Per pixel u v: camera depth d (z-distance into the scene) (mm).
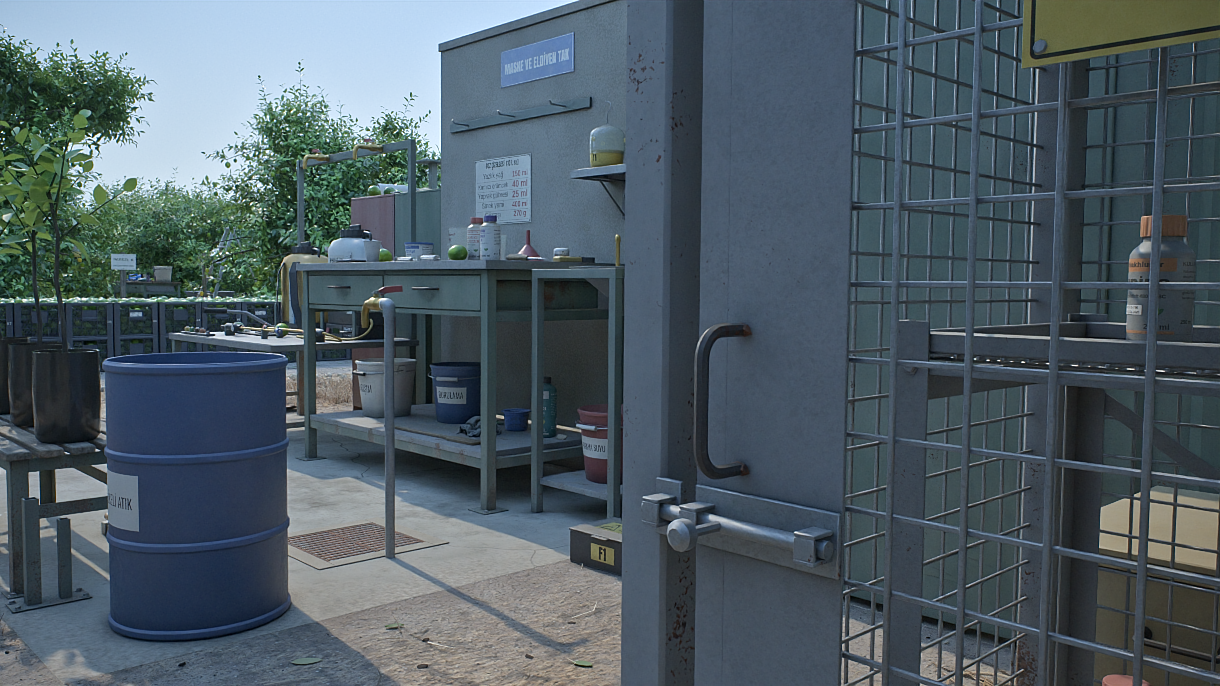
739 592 709
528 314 3420
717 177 711
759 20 677
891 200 2275
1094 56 501
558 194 4134
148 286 16132
